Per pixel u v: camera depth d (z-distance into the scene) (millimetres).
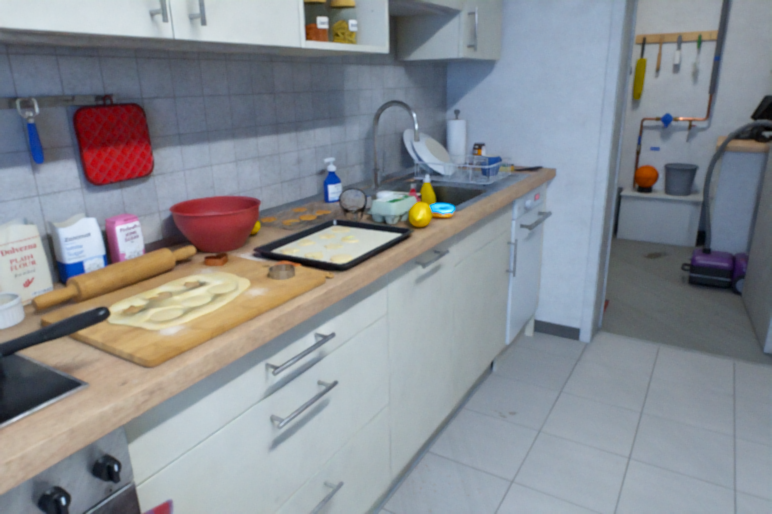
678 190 4451
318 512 1359
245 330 1000
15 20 857
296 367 1197
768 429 2157
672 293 3524
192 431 964
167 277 1237
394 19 2380
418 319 1697
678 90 4493
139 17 1032
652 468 1954
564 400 2377
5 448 684
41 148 1185
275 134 1848
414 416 1776
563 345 2868
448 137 2823
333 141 2130
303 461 1271
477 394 2436
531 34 2625
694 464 1971
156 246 1498
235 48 1304
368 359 1464
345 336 1350
